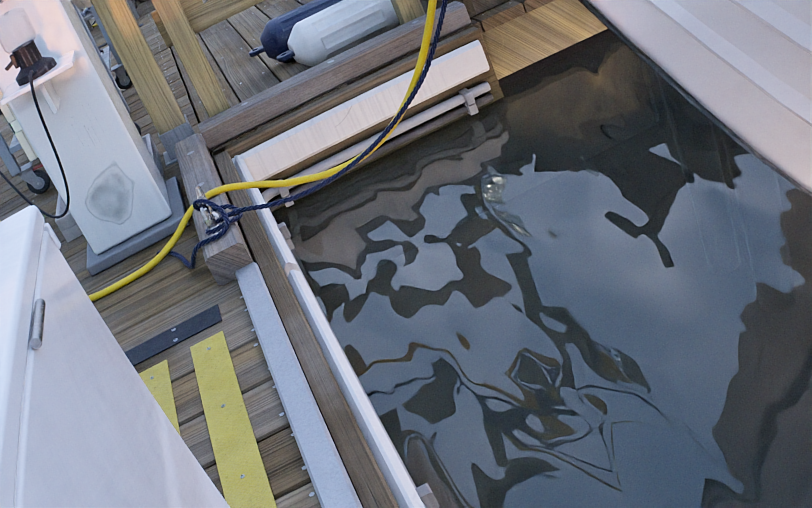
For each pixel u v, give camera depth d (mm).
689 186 3975
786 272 3692
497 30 2741
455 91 2720
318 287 2956
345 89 2631
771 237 3591
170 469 754
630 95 3027
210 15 2610
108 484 569
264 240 1977
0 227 723
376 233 2943
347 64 2636
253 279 1798
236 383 1531
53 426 523
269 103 2611
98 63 2148
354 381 1485
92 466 556
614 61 2958
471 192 2989
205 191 2150
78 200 2116
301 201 2823
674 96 3706
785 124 1373
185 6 2576
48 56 1962
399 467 1272
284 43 3005
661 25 1261
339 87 2656
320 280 2948
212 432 1436
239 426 1423
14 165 2872
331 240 2905
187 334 1739
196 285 1912
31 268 638
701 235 4109
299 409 1381
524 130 2959
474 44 2653
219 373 1578
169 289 1946
